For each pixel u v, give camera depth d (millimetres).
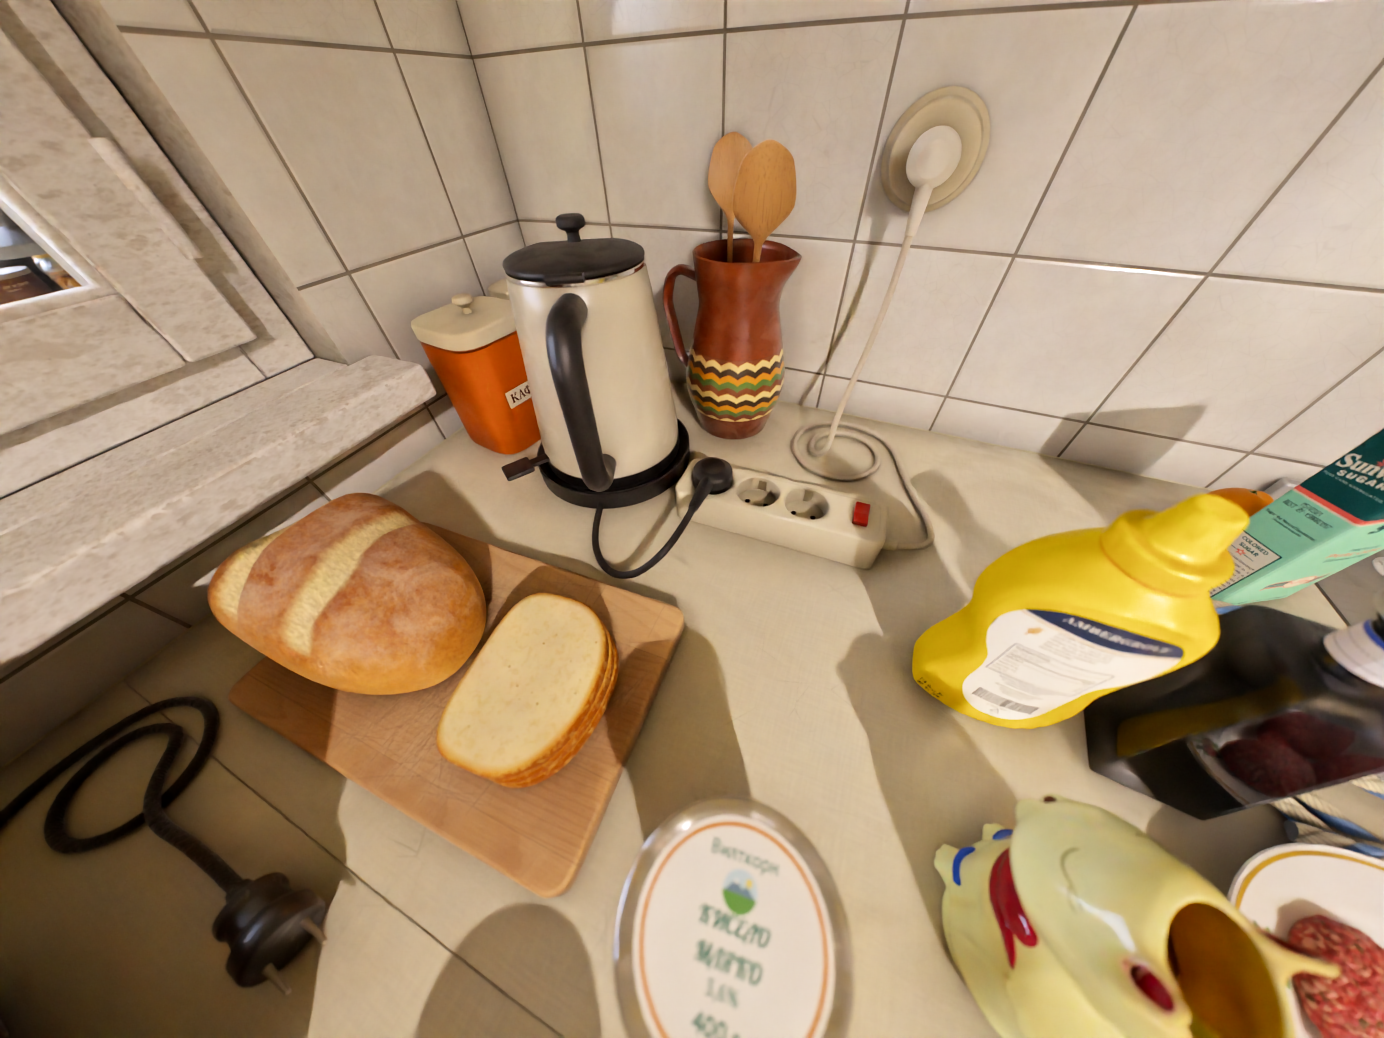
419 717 261
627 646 294
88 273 258
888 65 307
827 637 314
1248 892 189
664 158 410
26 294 793
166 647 318
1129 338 363
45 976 191
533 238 531
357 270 374
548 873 206
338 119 329
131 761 260
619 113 397
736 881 143
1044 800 172
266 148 296
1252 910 185
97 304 262
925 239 374
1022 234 344
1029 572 191
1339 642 161
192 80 256
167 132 269
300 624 235
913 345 443
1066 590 176
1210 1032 128
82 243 251
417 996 187
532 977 191
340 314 371
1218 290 319
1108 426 420
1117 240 323
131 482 266
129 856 225
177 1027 180
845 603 335
